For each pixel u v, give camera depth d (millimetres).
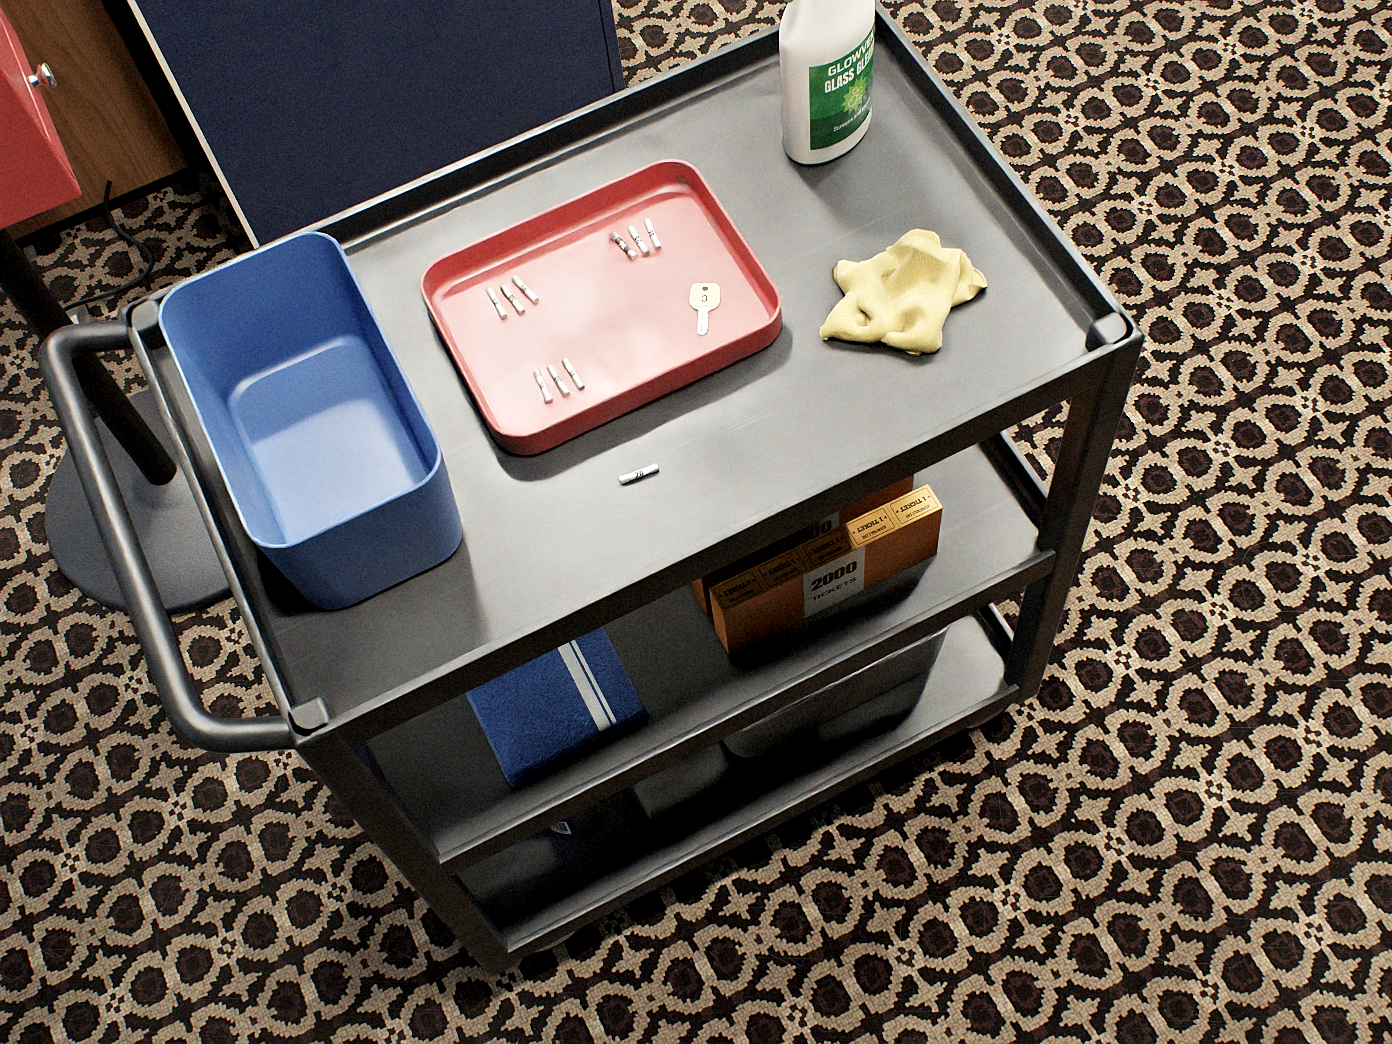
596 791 1510
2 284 1819
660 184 1402
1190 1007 1870
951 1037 1874
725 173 1414
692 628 1597
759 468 1271
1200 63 2538
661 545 1245
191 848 2051
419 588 1243
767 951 1936
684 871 1846
